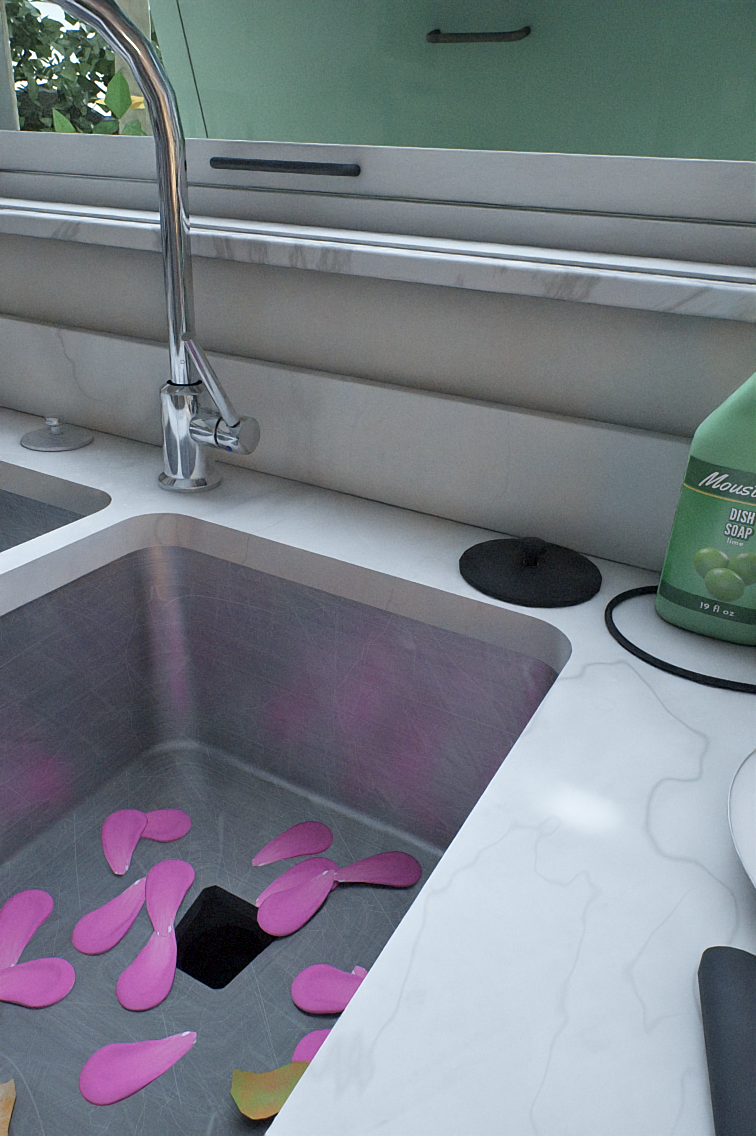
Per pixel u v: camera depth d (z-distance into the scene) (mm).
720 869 344
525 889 330
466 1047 270
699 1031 278
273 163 710
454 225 679
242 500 689
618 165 610
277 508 677
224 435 662
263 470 749
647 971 299
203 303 738
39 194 890
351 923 584
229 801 688
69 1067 483
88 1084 472
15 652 581
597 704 448
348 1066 262
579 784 388
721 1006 272
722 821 370
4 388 885
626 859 347
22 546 590
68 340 809
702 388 557
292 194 742
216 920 613
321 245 627
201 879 615
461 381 643
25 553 581
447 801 627
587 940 309
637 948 307
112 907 585
